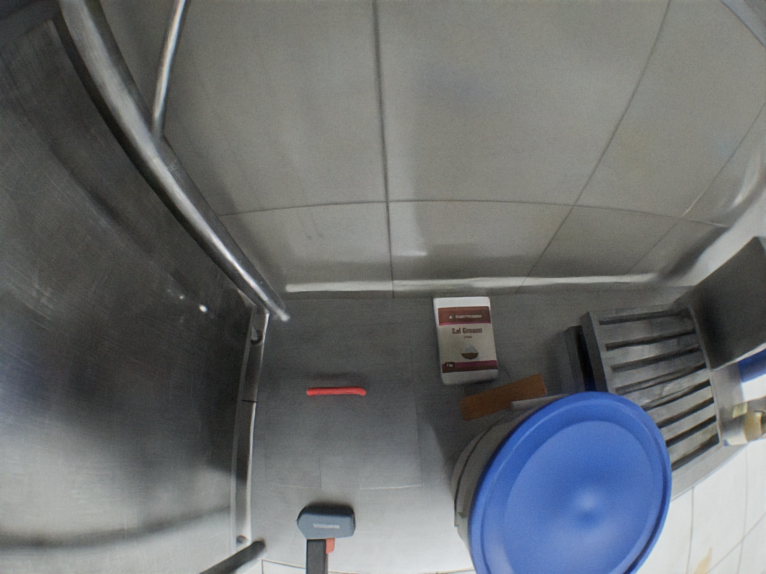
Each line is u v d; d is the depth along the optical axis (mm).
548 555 178
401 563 349
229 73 231
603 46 192
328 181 390
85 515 127
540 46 212
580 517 193
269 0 170
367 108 292
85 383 197
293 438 462
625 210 422
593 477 214
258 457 447
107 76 130
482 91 270
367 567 346
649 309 461
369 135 326
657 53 173
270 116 290
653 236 482
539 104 275
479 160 359
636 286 700
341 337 561
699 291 471
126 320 281
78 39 82
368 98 281
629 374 402
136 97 171
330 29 207
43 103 106
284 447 453
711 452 286
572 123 291
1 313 93
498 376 518
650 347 423
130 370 277
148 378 310
